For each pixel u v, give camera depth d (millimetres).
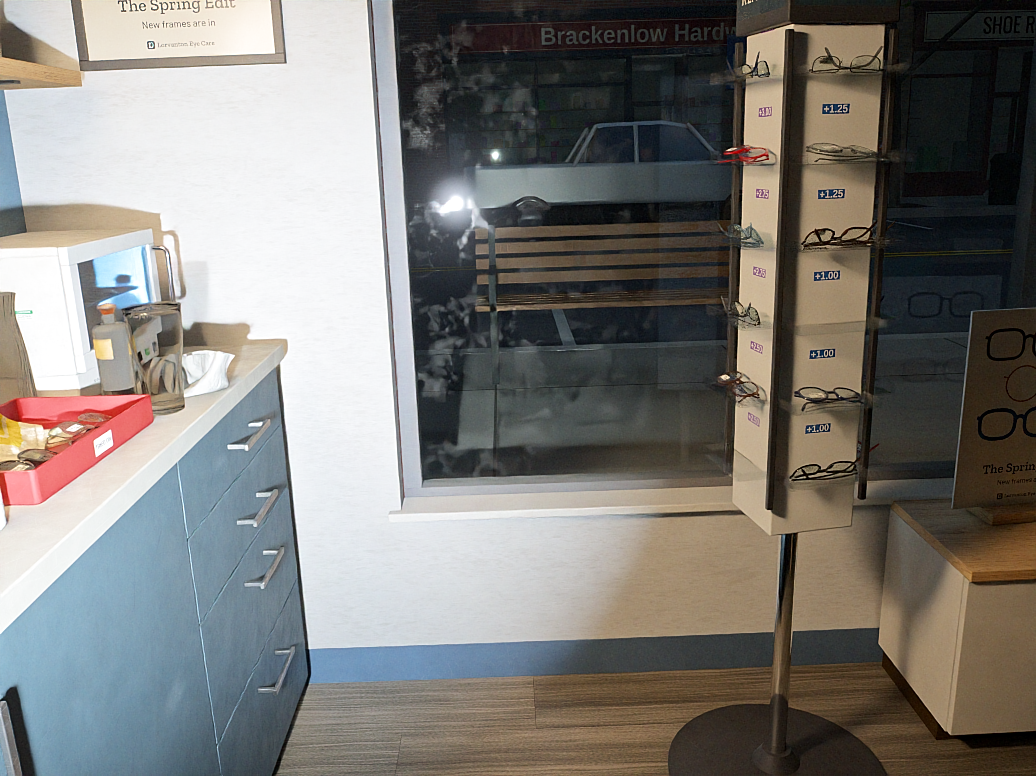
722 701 2146
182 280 2008
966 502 2015
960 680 1858
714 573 2215
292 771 1947
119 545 1141
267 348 1887
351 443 2113
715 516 2176
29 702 913
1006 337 1923
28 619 918
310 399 2084
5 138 1897
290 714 1964
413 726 2090
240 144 1934
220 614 1524
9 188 1908
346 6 1866
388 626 2239
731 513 2174
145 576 1218
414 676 2272
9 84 1678
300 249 1995
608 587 2220
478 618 2237
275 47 1866
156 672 1242
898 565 2126
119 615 1133
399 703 2180
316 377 2071
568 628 2248
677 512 2147
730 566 2211
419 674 2271
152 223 1975
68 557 966
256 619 1735
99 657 1073
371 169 1952
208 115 1918
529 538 2183
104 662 1086
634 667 2275
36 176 1944
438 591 2216
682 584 2222
